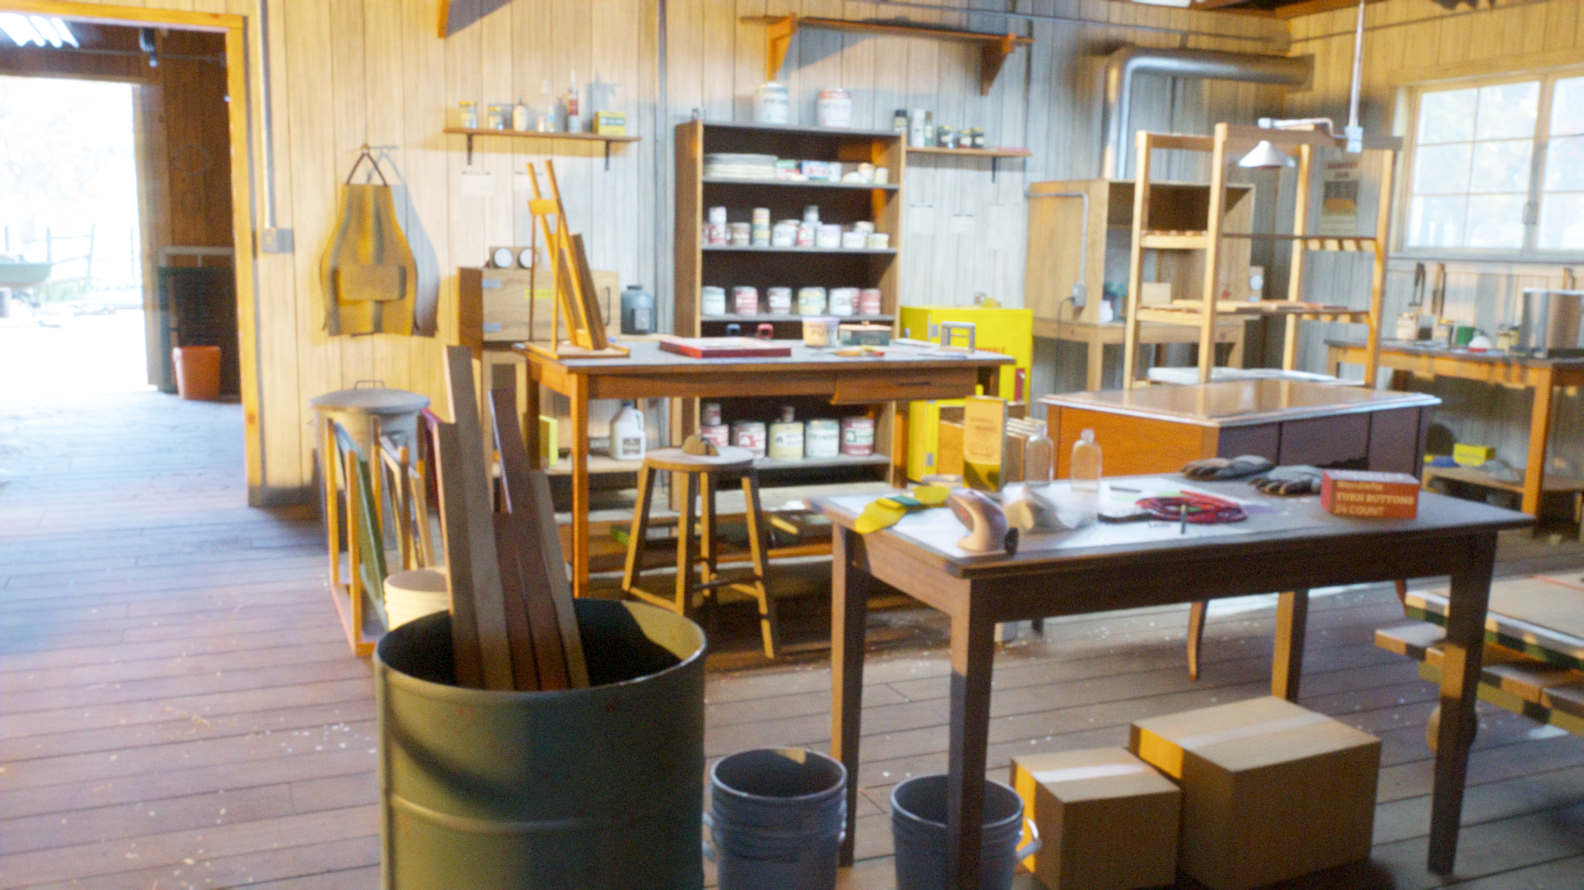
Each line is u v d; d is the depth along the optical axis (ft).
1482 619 8.891
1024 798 9.157
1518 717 12.324
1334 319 18.968
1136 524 8.153
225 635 13.904
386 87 20.140
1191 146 18.598
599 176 21.607
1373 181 24.746
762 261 22.840
